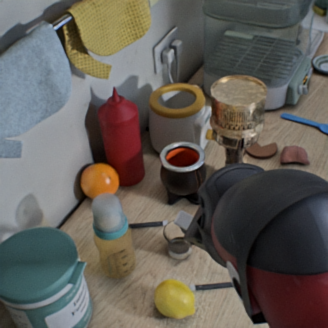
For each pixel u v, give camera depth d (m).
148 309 0.788
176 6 1.145
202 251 0.872
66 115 0.866
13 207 0.805
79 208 0.970
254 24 1.035
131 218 0.942
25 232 0.718
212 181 0.437
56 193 0.910
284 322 0.321
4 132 0.638
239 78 0.881
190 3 1.213
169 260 0.861
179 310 0.738
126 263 0.812
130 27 0.834
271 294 0.323
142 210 0.957
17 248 0.696
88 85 0.902
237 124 0.839
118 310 0.789
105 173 0.936
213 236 0.414
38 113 0.681
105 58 0.929
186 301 0.743
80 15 0.718
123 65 0.999
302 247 0.305
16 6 0.679
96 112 0.956
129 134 0.916
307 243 0.305
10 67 0.611
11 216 0.807
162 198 0.980
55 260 0.676
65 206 0.953
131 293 0.813
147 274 0.840
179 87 1.056
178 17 1.173
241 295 0.377
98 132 0.986
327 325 0.306
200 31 1.327
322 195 0.314
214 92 0.850
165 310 0.743
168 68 1.154
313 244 0.305
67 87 0.685
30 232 0.718
